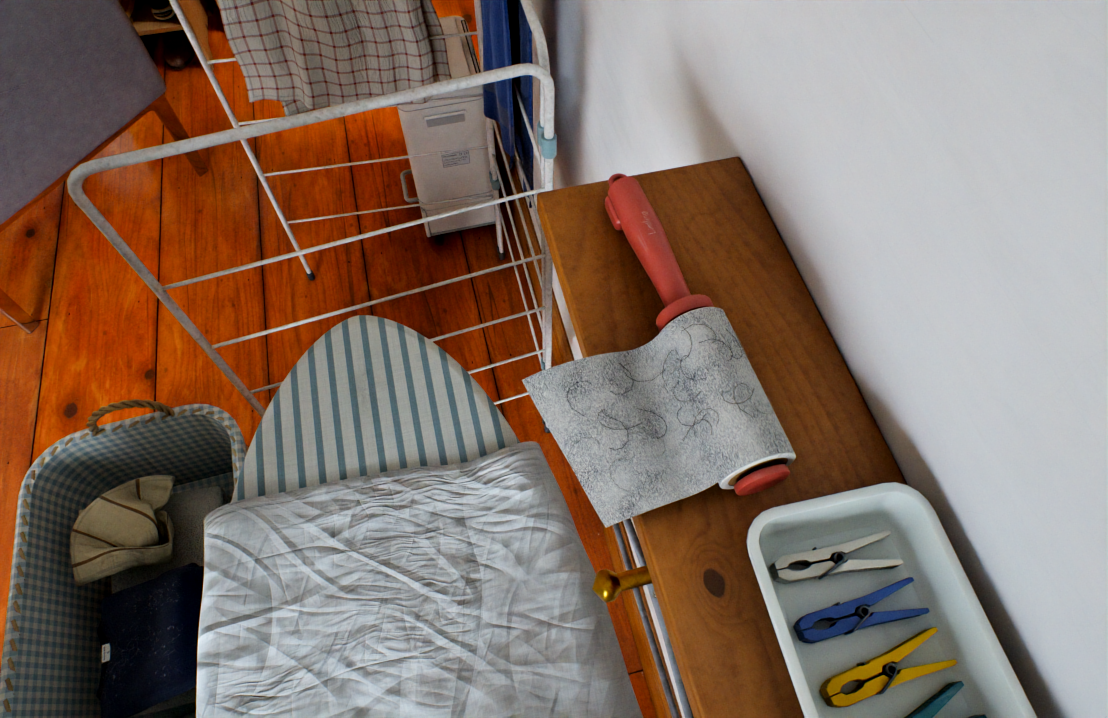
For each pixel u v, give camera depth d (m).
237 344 1.828
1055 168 0.283
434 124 1.636
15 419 1.718
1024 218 0.302
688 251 0.509
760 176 0.533
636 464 0.415
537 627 0.683
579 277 0.497
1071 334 0.292
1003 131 0.303
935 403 0.387
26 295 1.896
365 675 0.661
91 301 1.889
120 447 1.048
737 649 0.378
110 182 2.097
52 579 0.962
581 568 0.712
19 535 0.938
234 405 1.743
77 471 1.043
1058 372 0.302
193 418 1.041
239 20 1.240
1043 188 0.290
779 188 0.508
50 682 0.909
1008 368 0.329
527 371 1.798
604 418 0.424
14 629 0.882
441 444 0.778
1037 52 0.280
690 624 0.384
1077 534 0.311
